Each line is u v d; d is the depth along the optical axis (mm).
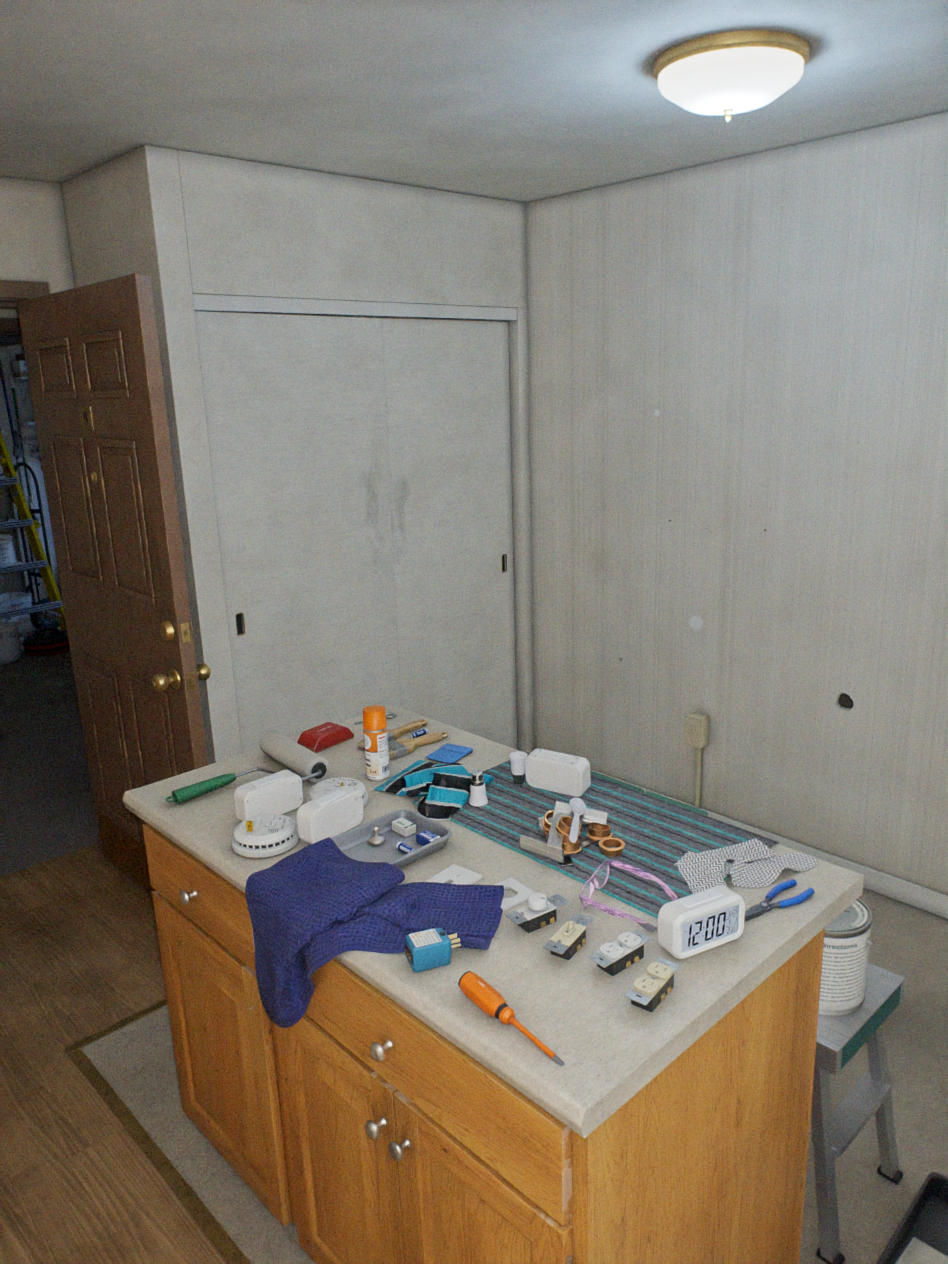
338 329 3205
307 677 3363
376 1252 1604
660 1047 1192
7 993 2797
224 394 2953
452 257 3487
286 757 2065
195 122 2442
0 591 7318
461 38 1903
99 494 2888
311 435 3202
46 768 4472
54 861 3579
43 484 7402
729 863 1622
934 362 2717
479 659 4033
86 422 2842
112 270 2953
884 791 3103
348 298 3200
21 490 6757
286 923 1517
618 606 3774
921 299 2708
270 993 1572
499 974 1348
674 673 3638
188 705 2738
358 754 2167
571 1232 1202
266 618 3201
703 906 1368
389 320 3399
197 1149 2201
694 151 2929
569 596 3959
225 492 3013
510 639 4150
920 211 2662
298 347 3109
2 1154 2204
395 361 3449
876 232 2760
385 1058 1431
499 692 4159
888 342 2799
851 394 2912
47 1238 1981
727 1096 1401
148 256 2762
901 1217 1968
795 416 3061
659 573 3591
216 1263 1912
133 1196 2078
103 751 3328
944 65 2168
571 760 1893
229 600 3090
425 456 3628
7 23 1755
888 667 3006
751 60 1936
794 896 1525
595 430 3675
